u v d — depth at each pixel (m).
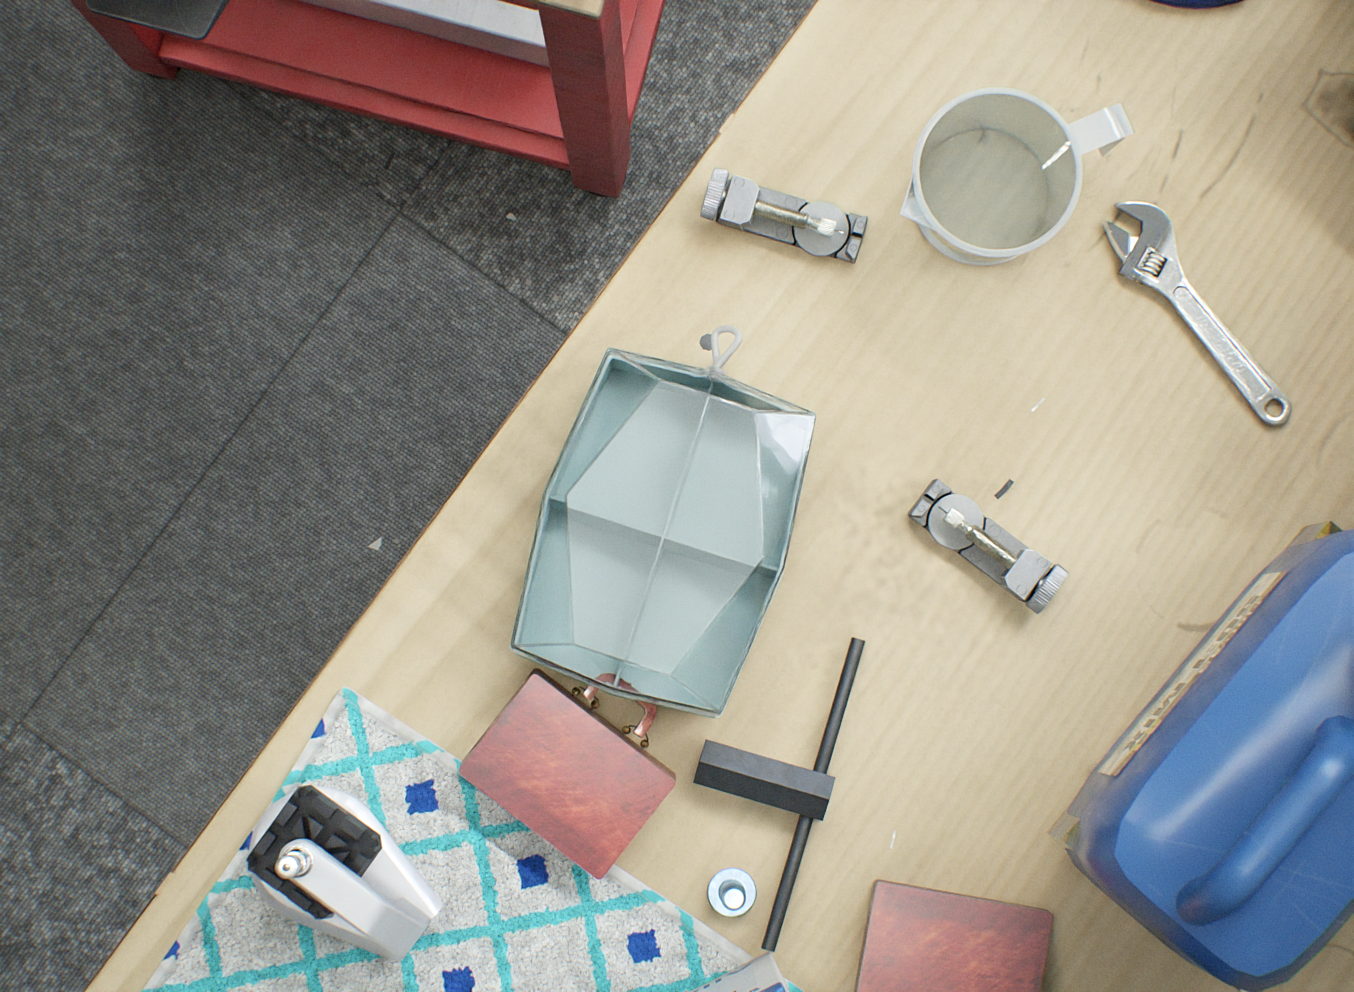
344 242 3.177
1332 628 2.050
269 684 3.161
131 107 3.181
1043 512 2.268
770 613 2.265
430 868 2.253
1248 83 2.279
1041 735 2.263
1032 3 2.281
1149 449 2.270
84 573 3.165
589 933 2.252
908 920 2.227
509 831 2.255
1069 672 2.264
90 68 3.182
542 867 2.254
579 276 3.176
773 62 2.280
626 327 2.272
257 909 2.252
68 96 3.181
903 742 2.262
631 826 2.222
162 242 3.176
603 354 2.271
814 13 2.280
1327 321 2.273
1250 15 2.281
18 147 3.179
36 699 3.160
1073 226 2.275
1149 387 2.271
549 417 2.270
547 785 2.220
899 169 2.276
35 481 3.168
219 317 3.174
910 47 2.279
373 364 3.173
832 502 2.268
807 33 2.280
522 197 3.179
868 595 2.266
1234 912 2.007
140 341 3.173
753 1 3.186
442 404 3.171
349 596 3.165
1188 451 2.270
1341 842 2.046
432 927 2.252
